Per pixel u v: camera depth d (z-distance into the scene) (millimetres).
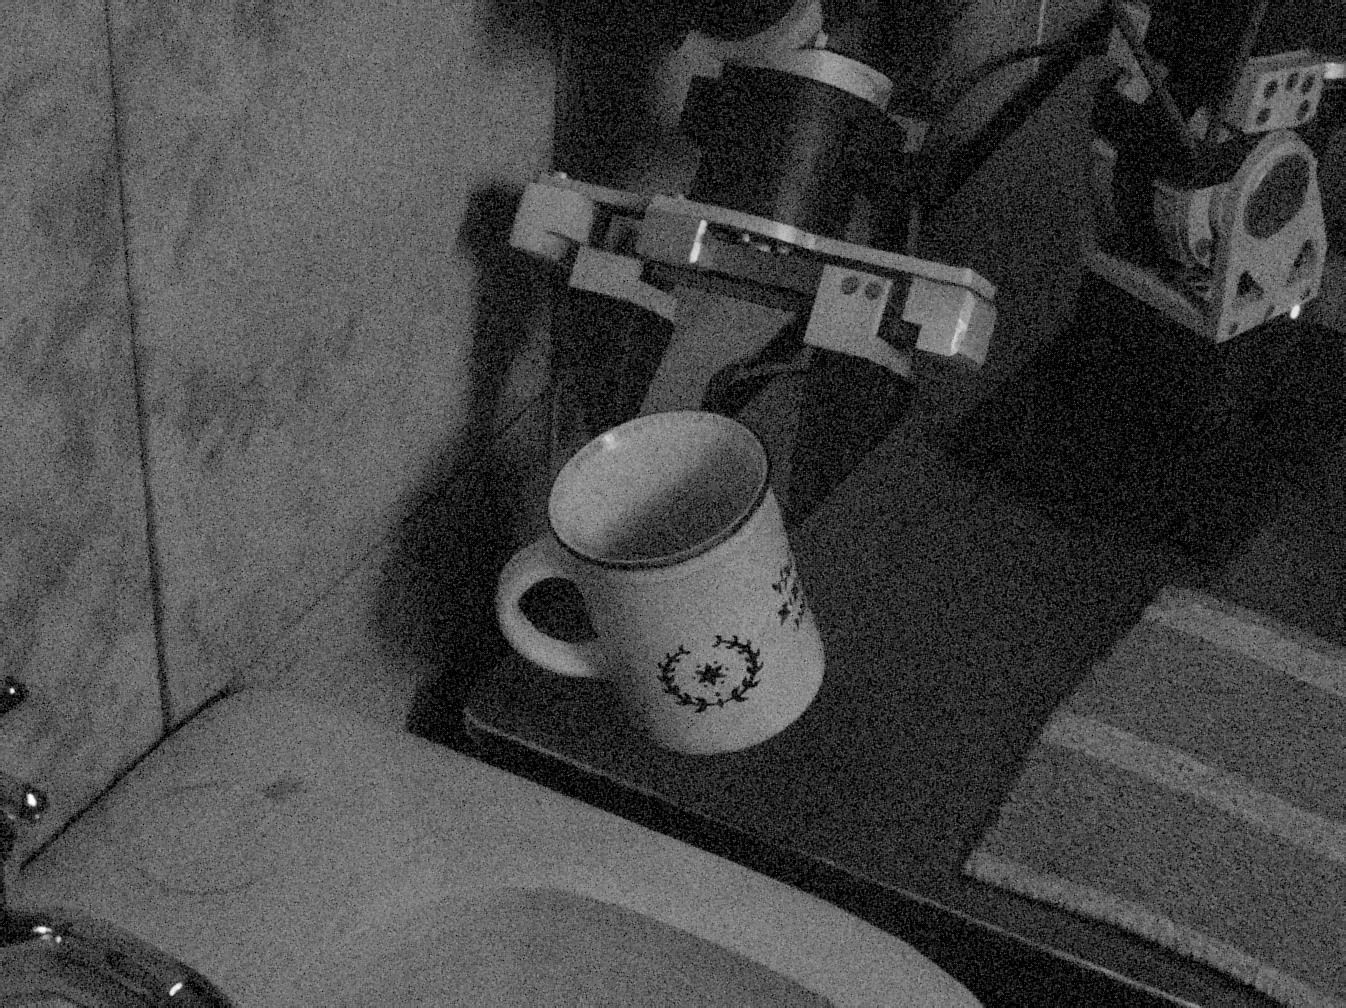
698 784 1085
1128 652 1148
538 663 1033
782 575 1002
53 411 881
